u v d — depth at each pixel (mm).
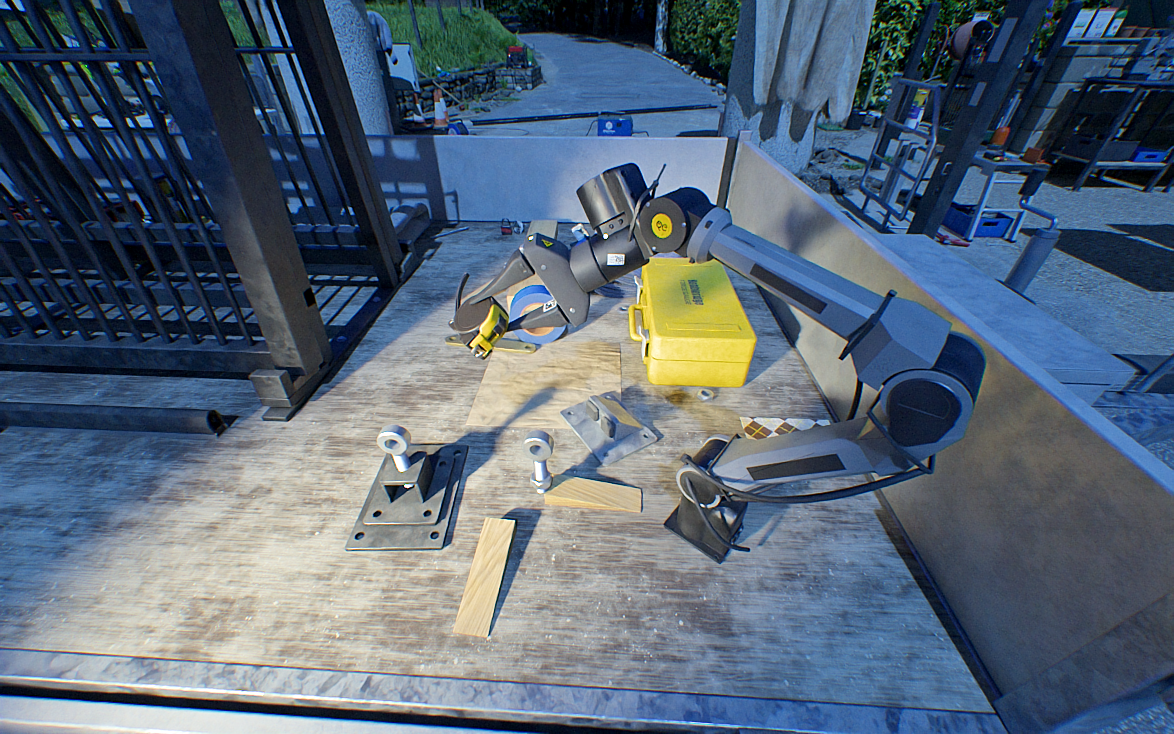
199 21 621
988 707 491
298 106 4514
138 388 937
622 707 491
